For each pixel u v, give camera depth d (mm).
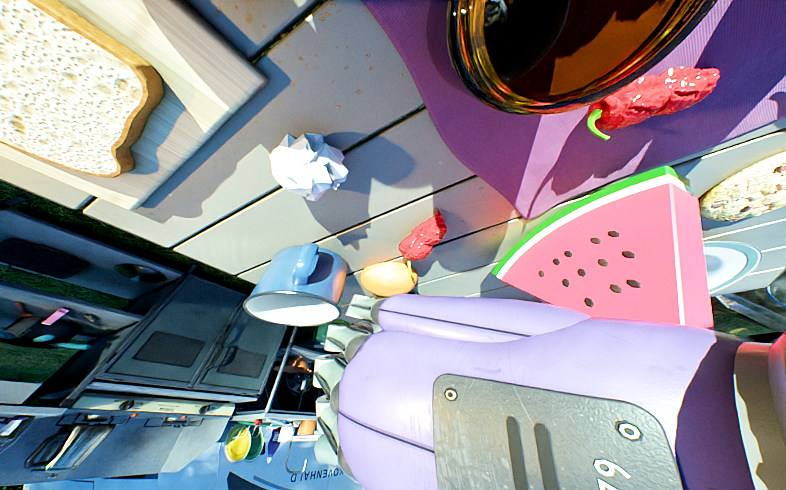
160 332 1038
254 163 192
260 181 205
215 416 1126
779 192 214
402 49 137
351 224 249
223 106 151
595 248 194
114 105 139
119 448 1120
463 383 58
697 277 155
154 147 170
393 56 141
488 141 182
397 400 66
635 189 187
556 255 221
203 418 1168
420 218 244
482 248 285
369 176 204
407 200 225
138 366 939
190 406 1076
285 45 136
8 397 705
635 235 174
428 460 57
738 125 176
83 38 116
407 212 237
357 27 130
